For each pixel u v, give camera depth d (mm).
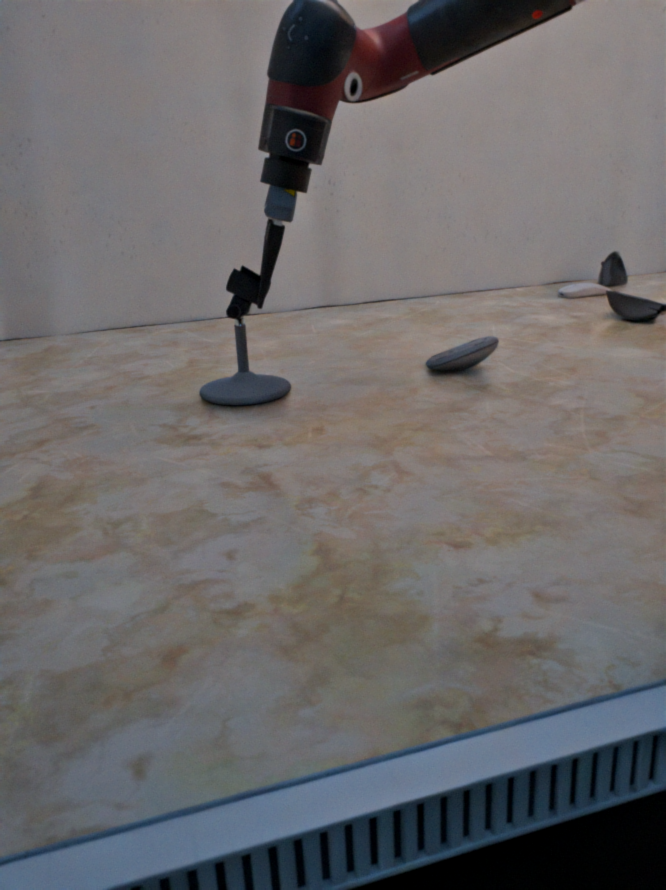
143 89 1457
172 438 909
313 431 907
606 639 494
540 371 1107
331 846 377
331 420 943
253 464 816
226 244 1594
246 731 430
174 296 1587
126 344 1422
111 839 369
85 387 1147
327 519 681
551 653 483
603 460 779
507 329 1383
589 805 425
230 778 398
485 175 1717
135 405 1045
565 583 561
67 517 712
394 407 980
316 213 1636
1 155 1421
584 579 565
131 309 1576
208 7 1452
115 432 940
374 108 1604
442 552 614
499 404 970
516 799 406
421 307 1628
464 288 1785
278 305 1653
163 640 518
